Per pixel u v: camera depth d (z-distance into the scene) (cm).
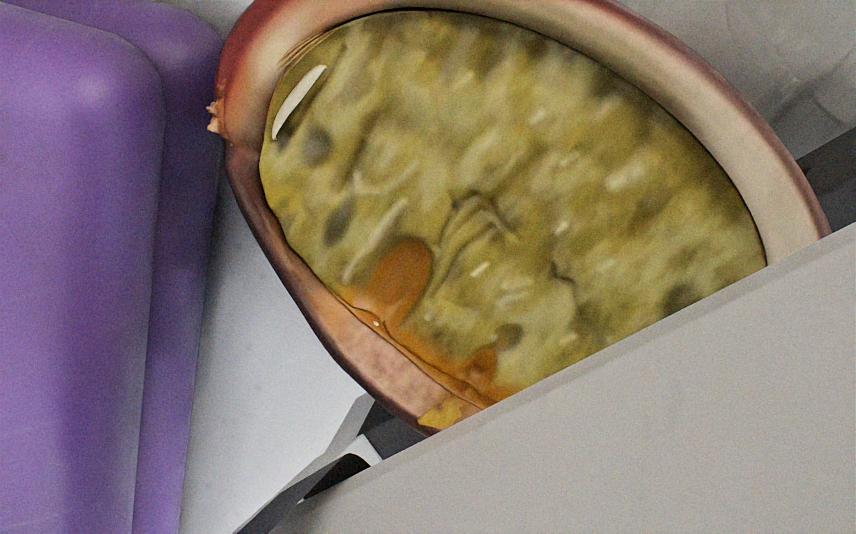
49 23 10.2
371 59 9.4
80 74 9.7
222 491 15.9
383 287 10.6
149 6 11.6
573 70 8.7
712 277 9.1
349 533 6.5
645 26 8.2
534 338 9.9
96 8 11.5
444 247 9.8
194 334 13.6
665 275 9.2
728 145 8.3
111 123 9.9
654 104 8.6
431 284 10.0
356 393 14.3
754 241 8.8
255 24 9.6
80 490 12.1
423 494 6.3
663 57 8.2
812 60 10.7
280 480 15.5
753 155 8.3
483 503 5.6
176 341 13.3
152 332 13.0
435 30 9.0
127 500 13.0
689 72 8.2
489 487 5.8
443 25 9.0
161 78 11.3
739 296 6.0
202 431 15.5
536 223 9.4
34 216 10.3
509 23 8.8
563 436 5.8
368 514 6.5
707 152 8.6
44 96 9.7
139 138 10.3
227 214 13.7
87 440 11.8
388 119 9.5
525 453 5.9
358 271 10.3
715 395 5.1
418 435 11.1
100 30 10.5
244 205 10.2
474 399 10.3
